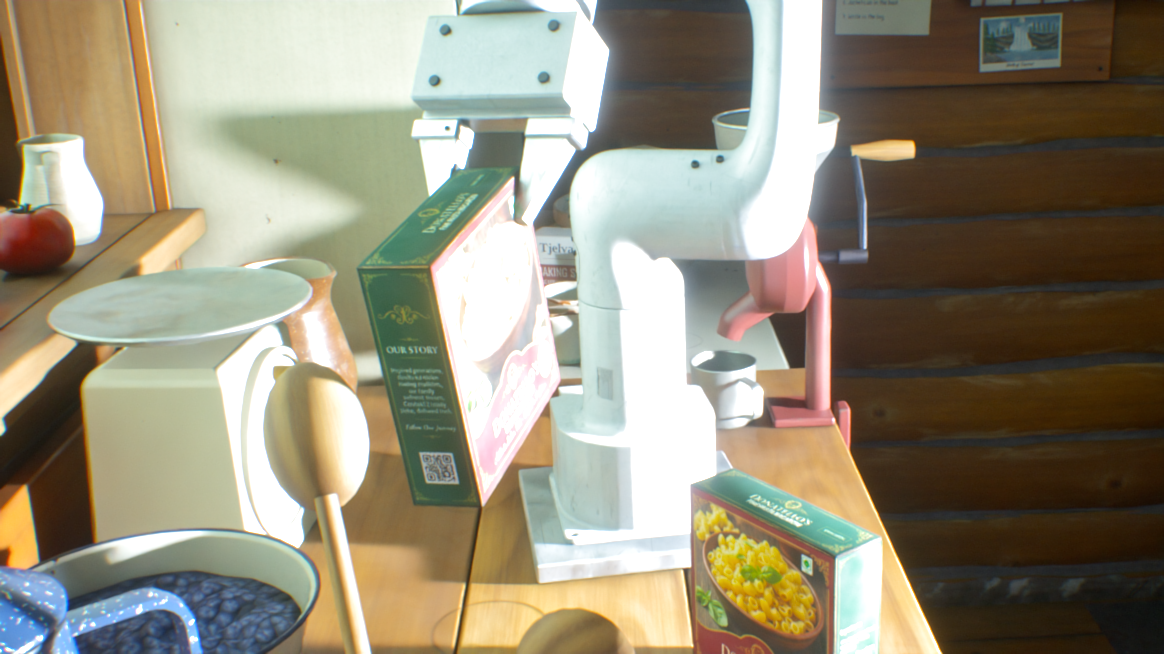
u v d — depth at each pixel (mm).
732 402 1261
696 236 970
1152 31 2355
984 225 2458
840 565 755
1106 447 2613
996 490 2622
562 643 487
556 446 1066
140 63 1292
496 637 930
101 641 843
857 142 2393
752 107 970
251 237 1367
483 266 670
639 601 972
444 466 663
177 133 1330
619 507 1024
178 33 1300
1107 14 2325
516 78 716
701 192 960
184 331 934
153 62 1307
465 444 654
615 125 2352
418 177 1357
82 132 1305
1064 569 2690
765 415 1303
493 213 682
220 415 945
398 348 636
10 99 1291
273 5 1297
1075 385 2561
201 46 1305
